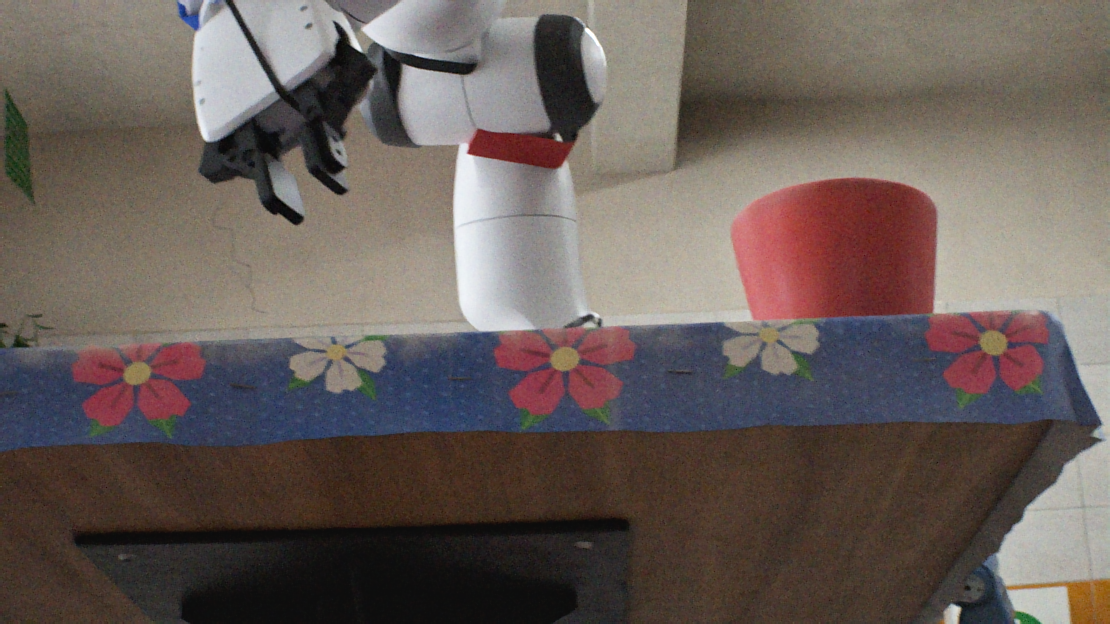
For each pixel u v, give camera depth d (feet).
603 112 16.737
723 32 16.943
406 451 3.059
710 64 17.485
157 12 16.228
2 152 18.131
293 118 3.860
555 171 5.844
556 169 5.850
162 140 18.134
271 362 2.896
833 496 3.394
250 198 17.885
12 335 17.417
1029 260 17.500
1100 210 17.676
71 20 16.267
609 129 17.043
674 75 16.149
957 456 3.199
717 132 18.043
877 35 17.053
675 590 4.022
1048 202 17.716
